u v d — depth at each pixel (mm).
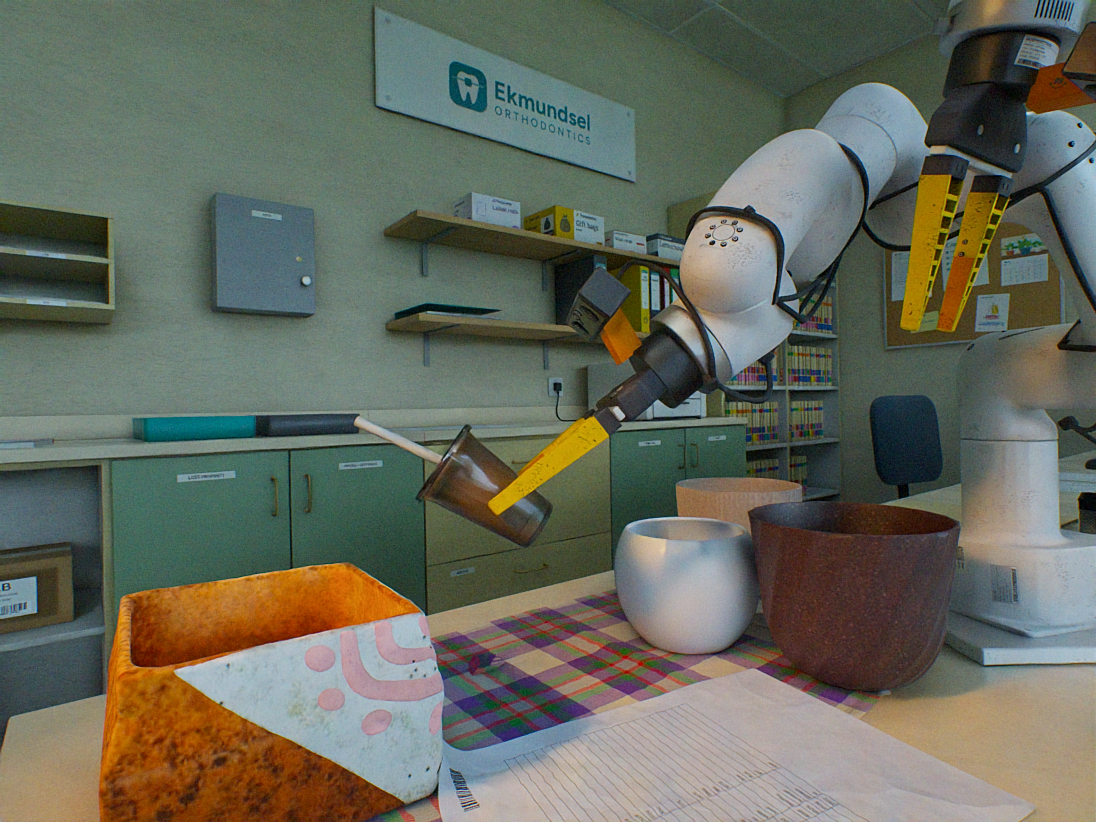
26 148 1683
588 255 2687
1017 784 358
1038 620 556
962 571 599
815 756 390
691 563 530
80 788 371
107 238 1591
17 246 1661
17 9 1673
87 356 1761
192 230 1929
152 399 1858
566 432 513
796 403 3499
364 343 2268
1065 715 434
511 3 2696
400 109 2345
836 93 3755
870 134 499
